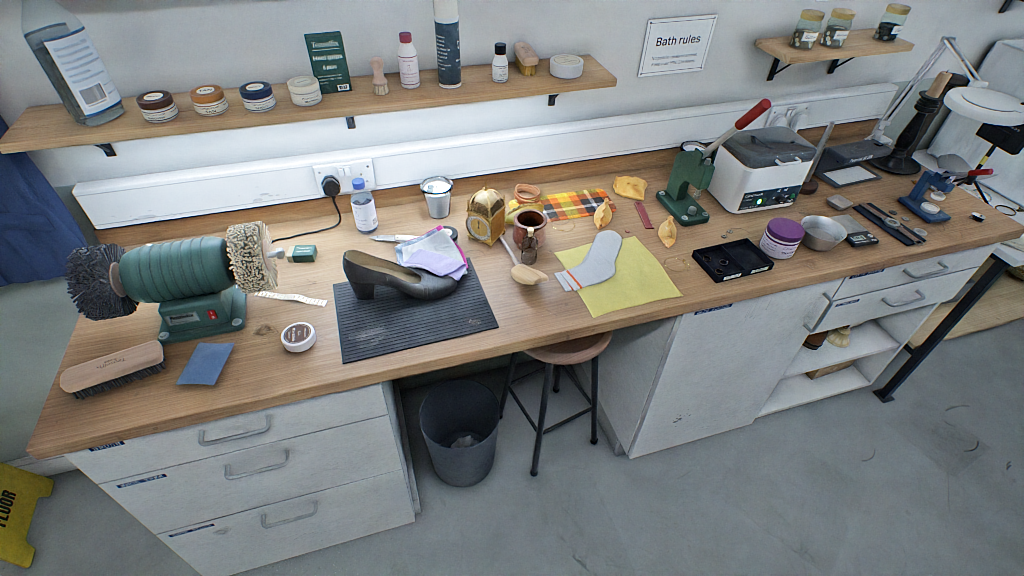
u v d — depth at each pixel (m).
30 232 1.194
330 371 1.058
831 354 1.832
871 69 1.695
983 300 2.129
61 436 0.940
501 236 1.371
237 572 1.499
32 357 1.490
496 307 1.200
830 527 1.736
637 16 1.341
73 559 1.615
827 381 2.029
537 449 1.752
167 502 1.177
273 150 1.296
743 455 1.920
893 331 1.891
